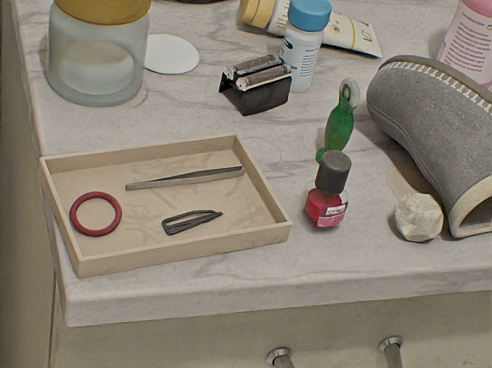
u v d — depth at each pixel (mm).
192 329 720
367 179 749
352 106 711
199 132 756
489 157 682
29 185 801
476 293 782
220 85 791
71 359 708
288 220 673
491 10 801
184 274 643
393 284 687
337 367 803
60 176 688
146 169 709
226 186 711
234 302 655
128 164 710
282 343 761
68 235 630
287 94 799
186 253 648
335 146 737
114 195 683
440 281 699
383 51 889
